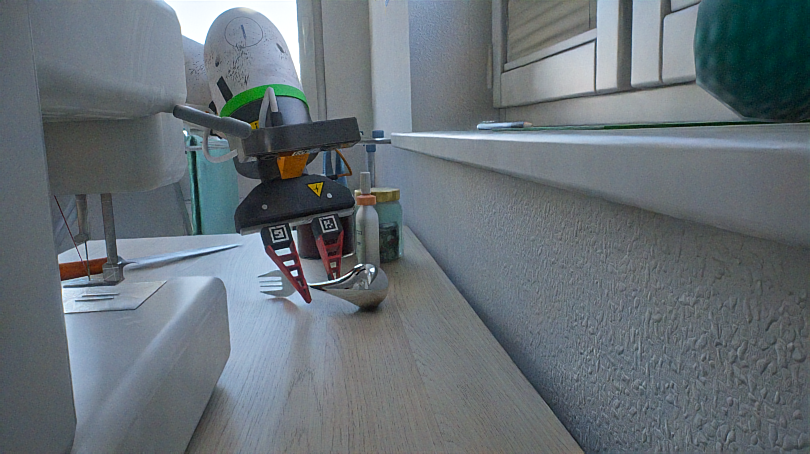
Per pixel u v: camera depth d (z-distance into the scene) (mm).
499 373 473
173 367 326
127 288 446
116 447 242
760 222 166
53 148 378
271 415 415
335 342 555
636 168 234
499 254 601
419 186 1167
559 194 430
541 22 942
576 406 418
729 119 522
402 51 1339
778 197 159
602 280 366
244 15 729
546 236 462
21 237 187
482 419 399
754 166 168
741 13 228
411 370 484
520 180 521
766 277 224
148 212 2455
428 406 420
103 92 288
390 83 1653
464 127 1251
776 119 245
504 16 1129
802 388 209
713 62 241
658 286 302
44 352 198
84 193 395
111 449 237
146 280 473
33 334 191
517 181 529
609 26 687
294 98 715
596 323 378
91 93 275
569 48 821
